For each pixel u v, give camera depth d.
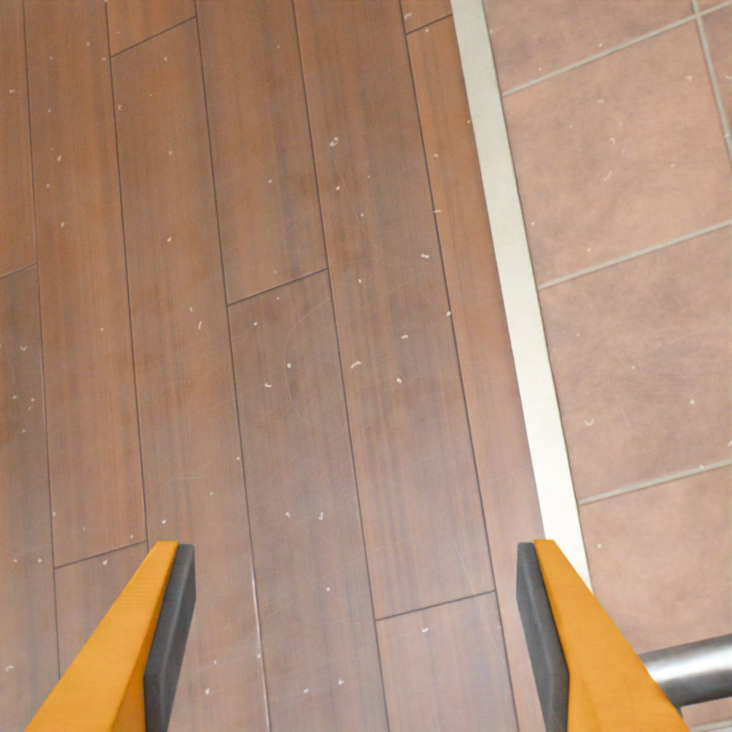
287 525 1.408
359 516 1.371
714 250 1.264
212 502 1.459
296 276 1.479
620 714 0.133
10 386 1.636
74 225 1.651
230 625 1.411
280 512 1.416
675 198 1.295
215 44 1.615
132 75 1.666
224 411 1.480
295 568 1.391
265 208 1.521
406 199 1.436
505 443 1.316
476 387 1.345
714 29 1.318
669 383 1.253
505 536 1.292
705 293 1.258
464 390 1.350
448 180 1.418
